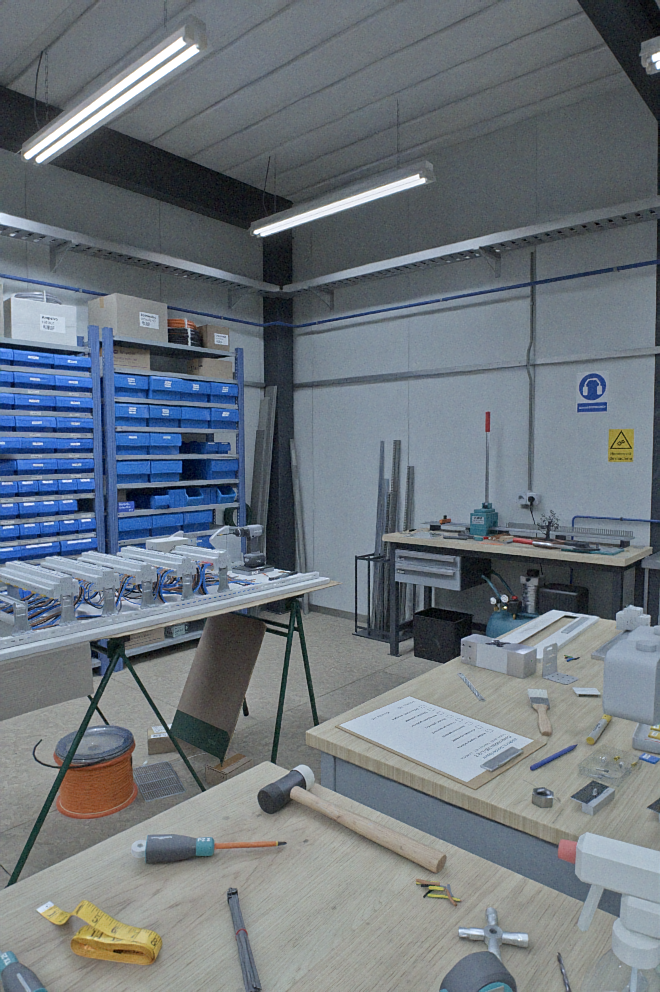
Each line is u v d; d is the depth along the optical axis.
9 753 2.926
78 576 2.193
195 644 4.645
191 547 2.655
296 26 3.141
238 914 0.723
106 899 0.763
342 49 3.332
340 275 4.808
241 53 3.359
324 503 5.432
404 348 4.798
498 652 1.513
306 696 3.643
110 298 3.992
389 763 1.071
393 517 4.891
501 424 4.315
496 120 4.074
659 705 0.685
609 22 2.650
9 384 3.477
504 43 3.319
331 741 1.157
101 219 4.296
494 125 4.135
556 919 0.726
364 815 0.949
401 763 1.070
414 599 4.803
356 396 5.132
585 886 0.879
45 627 2.024
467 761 1.068
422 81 3.670
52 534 3.705
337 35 3.241
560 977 0.641
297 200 5.406
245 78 3.646
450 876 0.807
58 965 0.658
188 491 4.634
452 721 1.229
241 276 4.905
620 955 0.443
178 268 4.487
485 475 4.290
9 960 0.637
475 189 4.330
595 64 3.443
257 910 0.747
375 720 1.237
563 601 3.674
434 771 1.038
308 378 5.468
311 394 5.456
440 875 0.809
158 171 4.503
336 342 5.237
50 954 0.673
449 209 4.472
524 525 4.116
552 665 1.493
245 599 2.526
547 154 3.983
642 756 1.071
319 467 5.445
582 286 3.897
